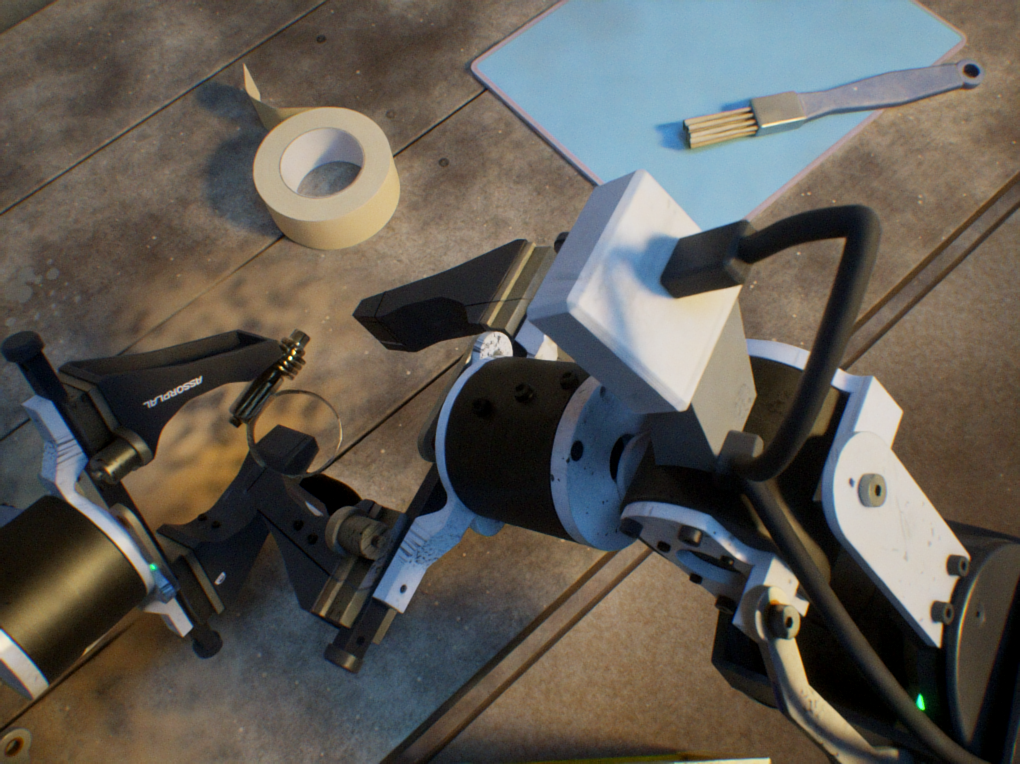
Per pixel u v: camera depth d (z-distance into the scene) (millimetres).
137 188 601
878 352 1479
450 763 1228
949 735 226
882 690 182
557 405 245
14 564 298
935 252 567
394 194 574
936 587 218
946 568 222
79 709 467
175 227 587
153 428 331
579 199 581
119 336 556
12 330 561
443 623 476
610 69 618
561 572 484
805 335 535
